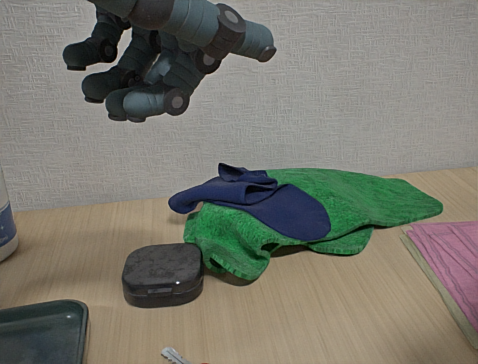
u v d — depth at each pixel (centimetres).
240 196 49.3
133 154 60.8
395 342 38.6
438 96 63.0
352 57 60.0
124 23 30.0
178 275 43.2
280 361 37.3
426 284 44.6
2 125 57.9
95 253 51.3
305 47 58.9
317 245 49.3
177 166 62.0
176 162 61.8
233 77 59.0
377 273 46.2
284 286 45.0
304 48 58.9
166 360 38.0
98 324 41.9
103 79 28.3
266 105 60.7
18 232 55.9
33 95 57.1
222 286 45.4
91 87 28.0
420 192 58.7
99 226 56.1
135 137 60.1
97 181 61.5
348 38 59.1
